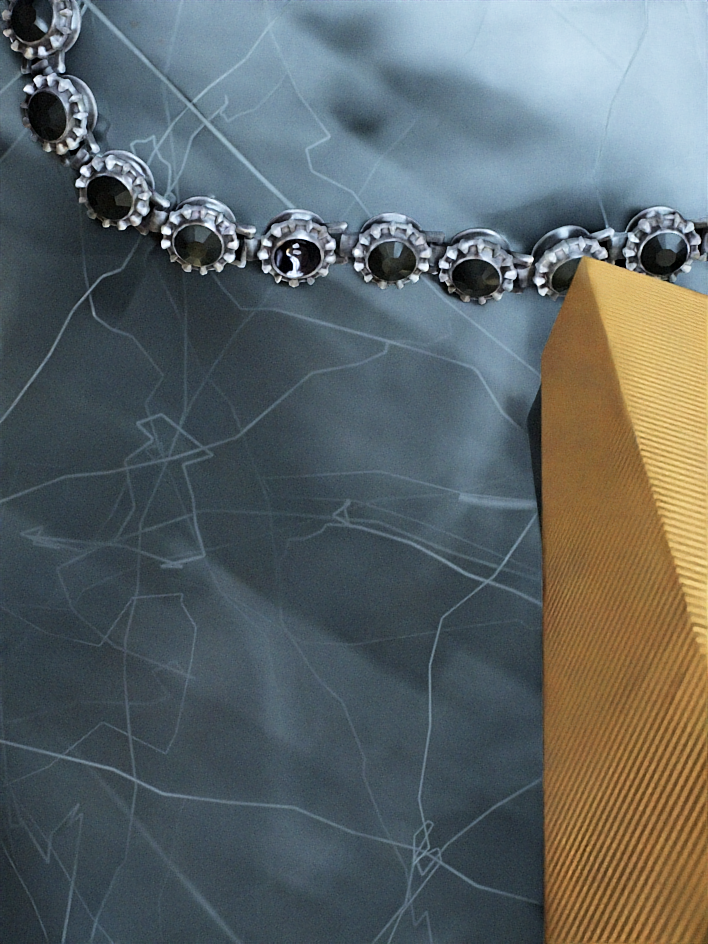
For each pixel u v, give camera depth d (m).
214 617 0.187
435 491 0.186
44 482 0.184
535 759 0.189
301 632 0.187
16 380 0.183
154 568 0.186
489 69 0.182
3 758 0.187
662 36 0.182
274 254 0.179
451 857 0.190
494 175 0.183
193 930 0.190
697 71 0.183
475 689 0.188
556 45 0.182
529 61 0.182
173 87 0.181
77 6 0.177
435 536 0.187
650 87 0.183
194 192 0.182
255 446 0.185
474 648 0.188
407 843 0.190
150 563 0.186
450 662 0.188
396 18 0.181
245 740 0.188
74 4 0.177
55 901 0.189
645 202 0.184
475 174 0.183
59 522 0.185
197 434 0.185
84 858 0.189
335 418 0.185
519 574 0.187
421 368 0.185
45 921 0.189
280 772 0.188
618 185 0.184
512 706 0.189
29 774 0.187
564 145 0.183
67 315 0.183
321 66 0.181
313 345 0.184
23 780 0.187
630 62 0.183
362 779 0.189
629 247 0.181
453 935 0.191
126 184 0.177
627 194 0.184
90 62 0.180
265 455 0.185
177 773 0.188
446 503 0.186
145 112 0.181
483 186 0.183
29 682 0.186
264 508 0.186
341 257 0.181
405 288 0.184
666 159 0.184
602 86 0.183
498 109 0.183
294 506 0.186
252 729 0.188
